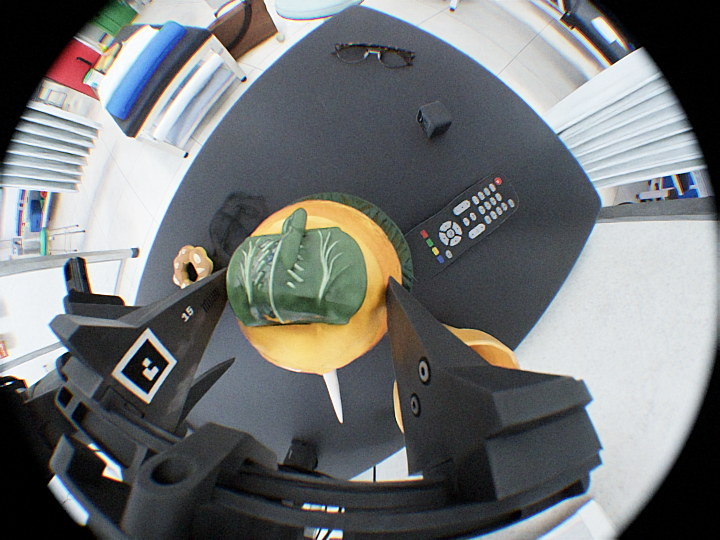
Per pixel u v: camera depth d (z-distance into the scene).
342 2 0.372
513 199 0.244
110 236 1.138
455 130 0.260
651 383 0.097
